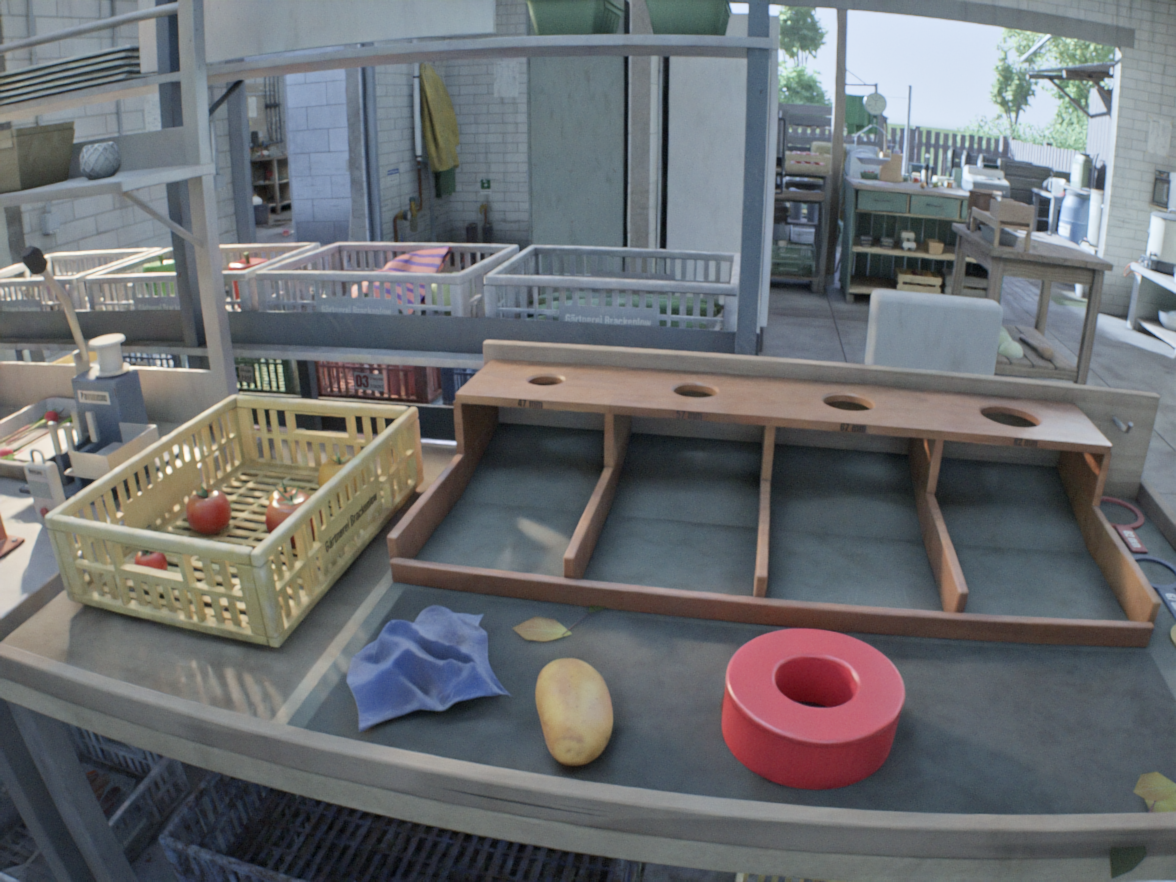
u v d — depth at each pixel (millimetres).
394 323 1331
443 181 6599
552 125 4048
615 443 1071
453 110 6268
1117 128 5588
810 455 1147
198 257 1210
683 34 1098
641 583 913
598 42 1070
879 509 1045
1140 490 1075
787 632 731
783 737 610
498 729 695
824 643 714
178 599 876
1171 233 5119
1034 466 1101
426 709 695
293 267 1502
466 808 622
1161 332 5296
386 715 696
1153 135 5523
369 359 1329
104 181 996
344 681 748
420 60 1308
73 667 695
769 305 5925
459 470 1089
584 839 609
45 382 1417
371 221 5569
